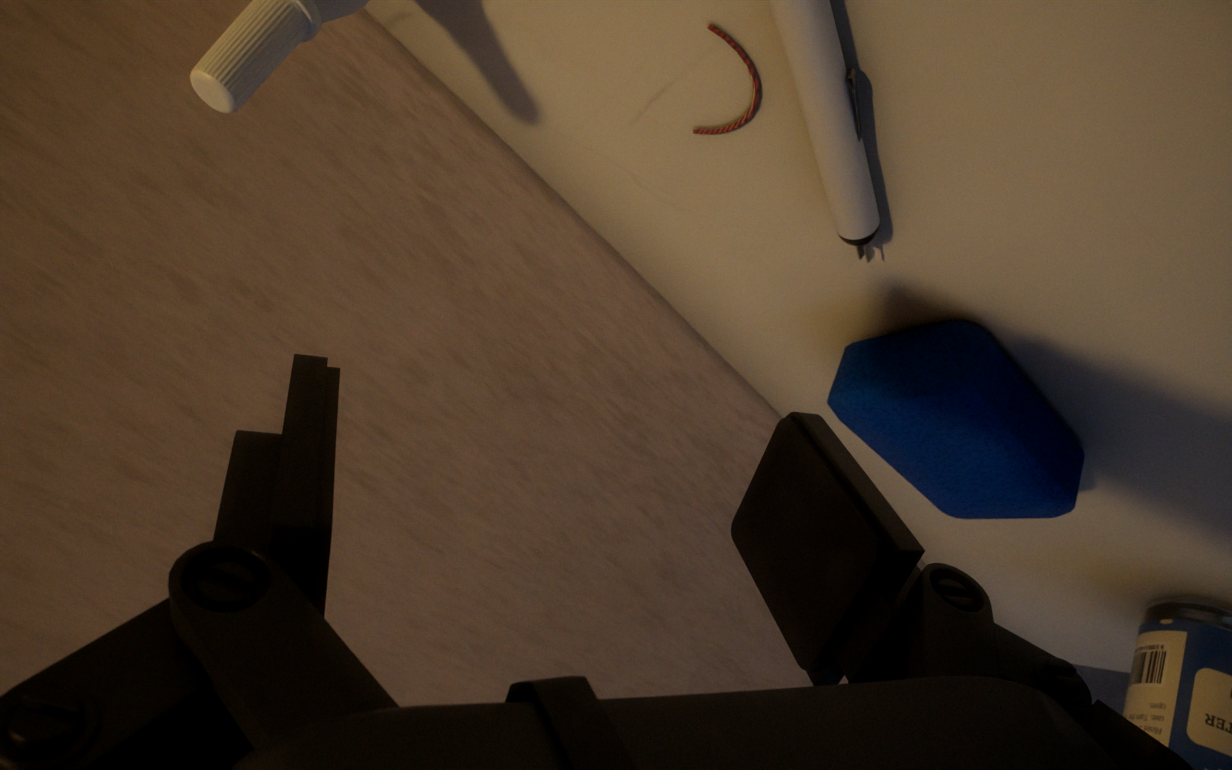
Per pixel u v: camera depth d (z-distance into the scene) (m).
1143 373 0.253
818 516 0.133
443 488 0.282
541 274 0.314
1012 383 0.274
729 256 0.302
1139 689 0.369
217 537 0.089
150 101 0.219
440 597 0.280
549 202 0.317
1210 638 0.355
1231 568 0.335
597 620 0.326
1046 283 0.240
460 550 0.286
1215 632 0.356
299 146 0.250
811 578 0.133
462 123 0.291
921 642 0.104
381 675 0.263
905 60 0.194
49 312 0.201
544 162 0.299
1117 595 0.413
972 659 0.103
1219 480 0.284
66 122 0.203
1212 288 0.209
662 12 0.214
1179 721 0.343
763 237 0.283
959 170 0.217
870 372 0.291
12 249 0.194
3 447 0.192
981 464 0.290
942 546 0.457
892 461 0.320
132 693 0.068
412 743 0.062
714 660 0.371
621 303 0.340
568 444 0.320
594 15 0.225
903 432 0.295
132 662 0.071
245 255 0.238
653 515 0.348
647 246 0.320
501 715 0.067
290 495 0.087
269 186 0.244
